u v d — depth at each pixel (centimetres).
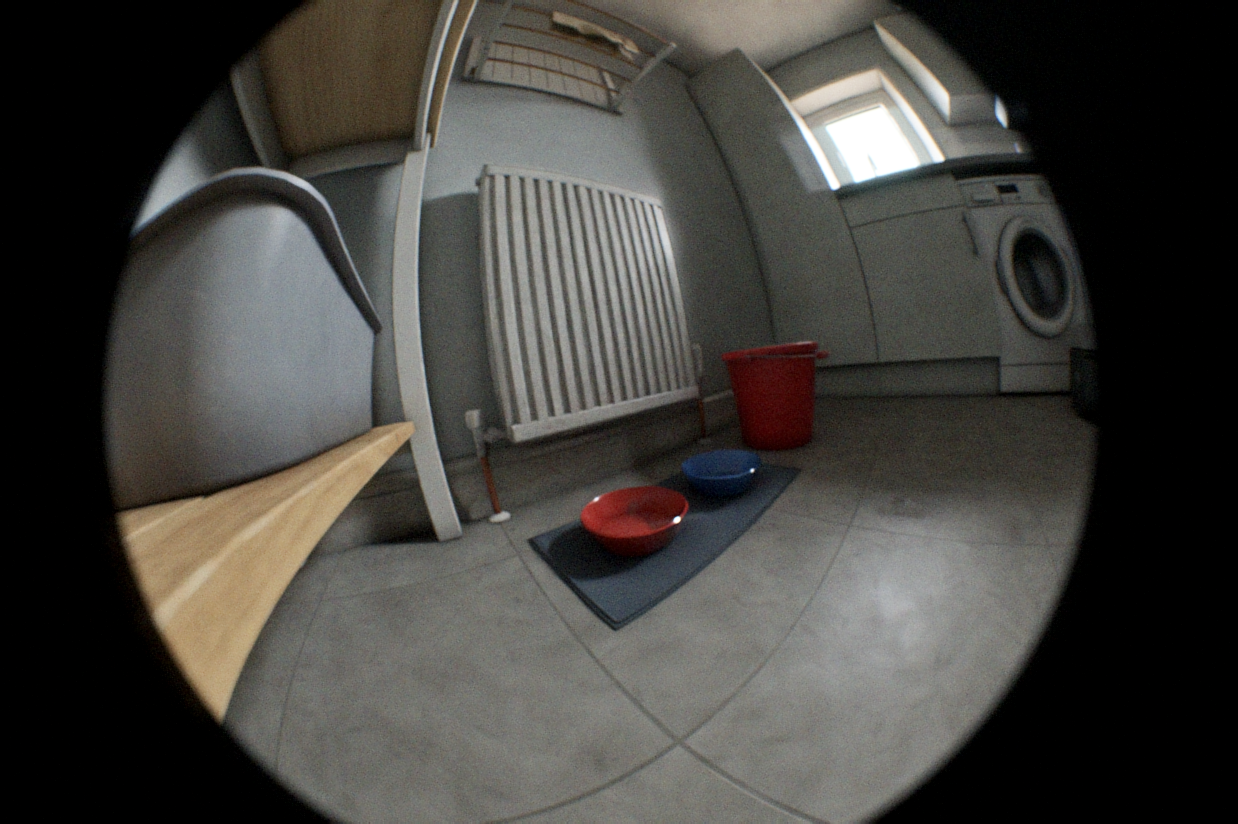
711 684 13.4
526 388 50.4
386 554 35.9
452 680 14.8
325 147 23.5
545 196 50.8
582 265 55.7
